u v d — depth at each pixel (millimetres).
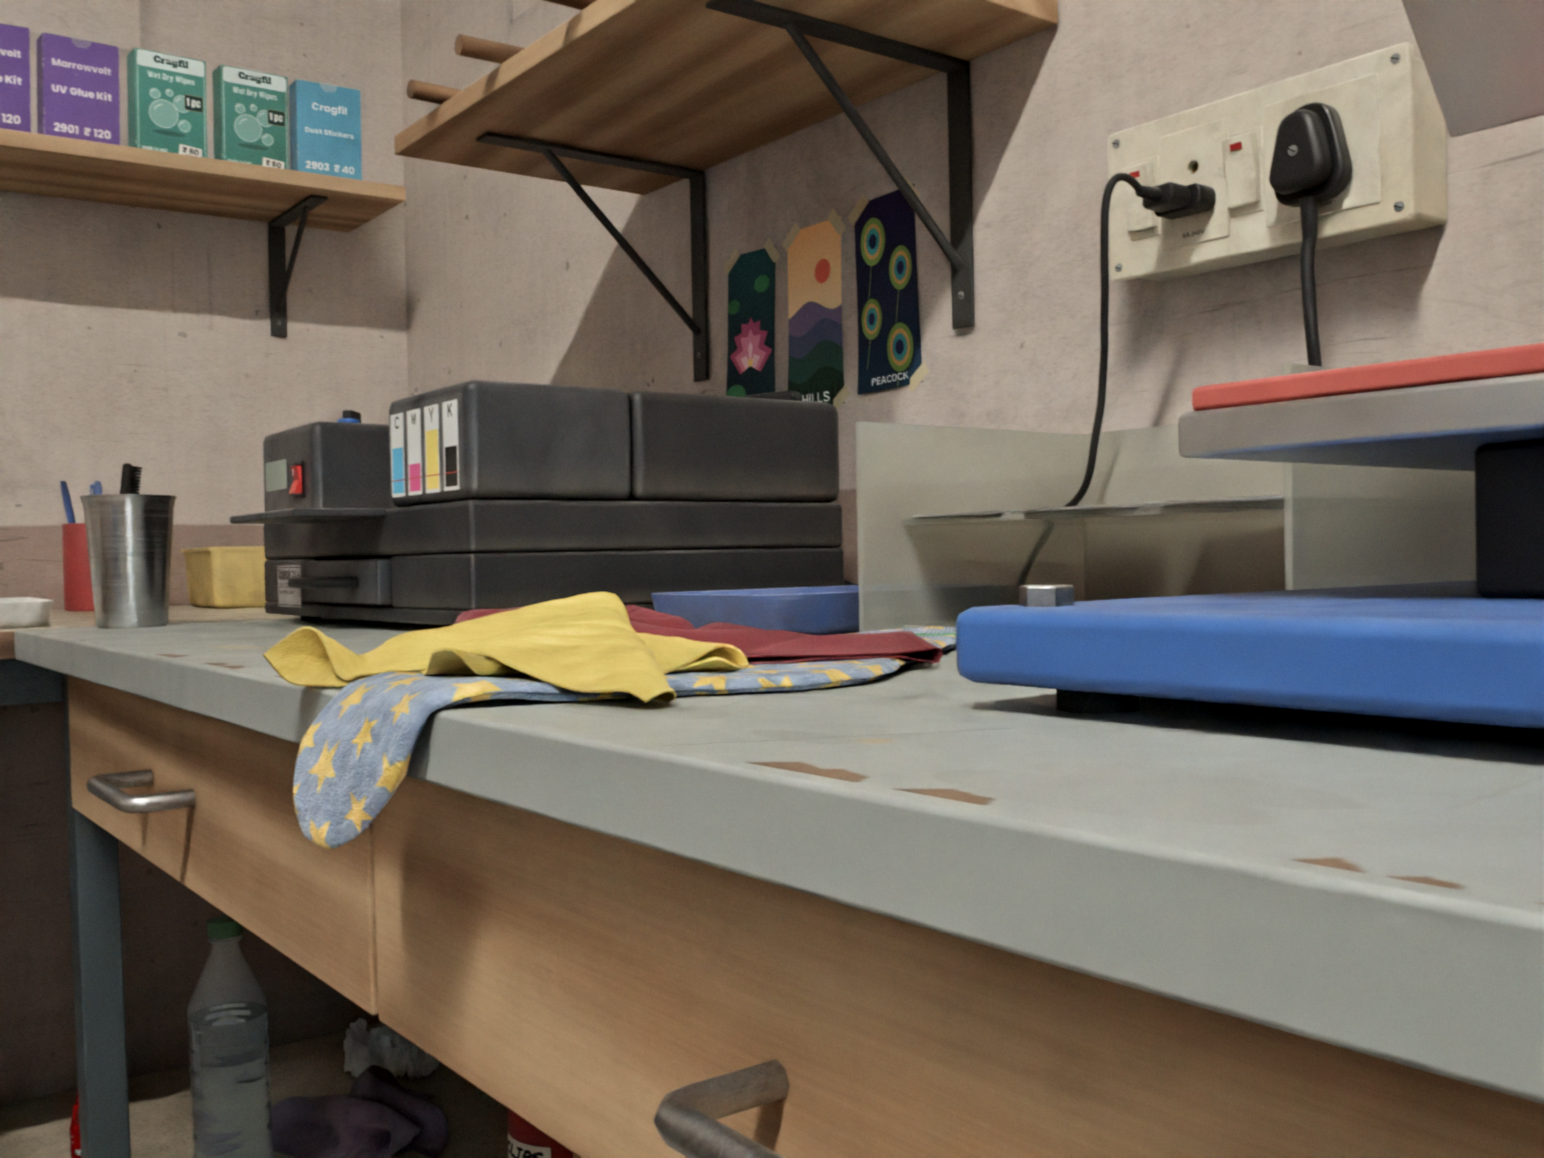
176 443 1754
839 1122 321
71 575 1563
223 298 1788
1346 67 760
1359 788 259
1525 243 732
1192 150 841
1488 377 355
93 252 1693
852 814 270
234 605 1559
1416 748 308
